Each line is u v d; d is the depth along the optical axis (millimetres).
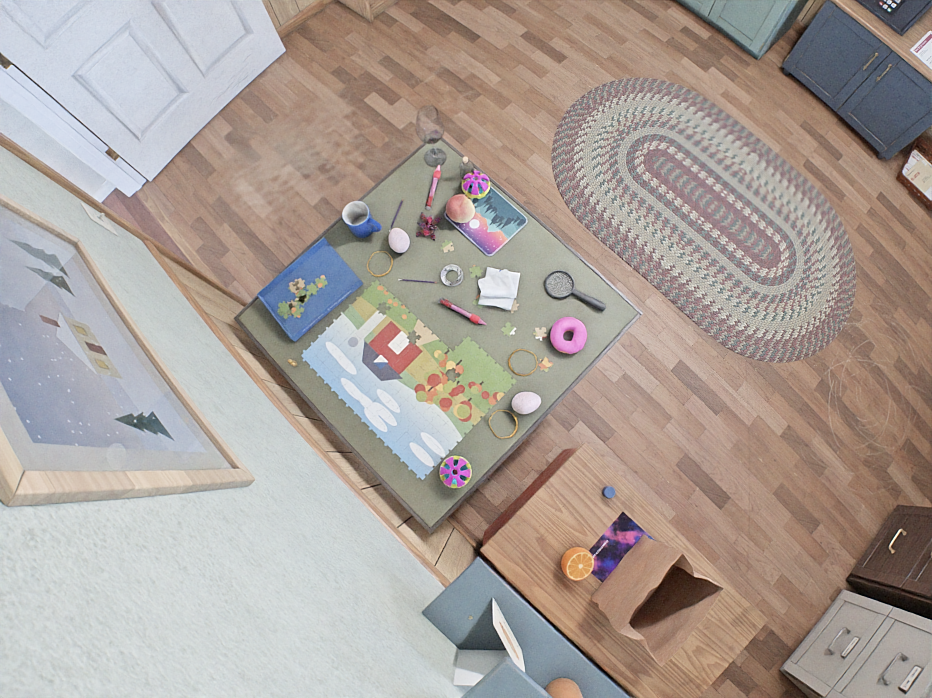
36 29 1448
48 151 1972
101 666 285
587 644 1506
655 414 2134
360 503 1213
